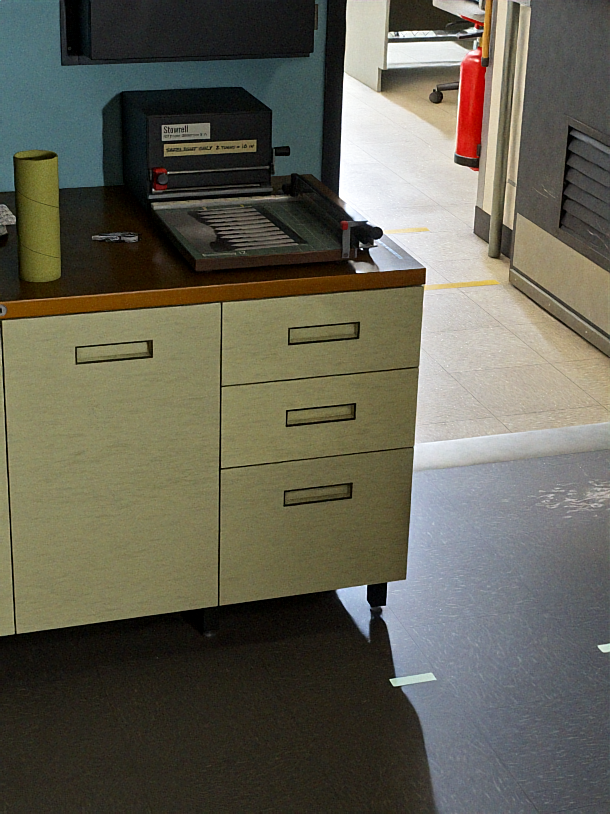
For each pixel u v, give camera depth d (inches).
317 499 120.36
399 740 112.65
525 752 111.79
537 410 166.69
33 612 116.18
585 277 184.34
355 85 307.36
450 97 300.28
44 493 112.86
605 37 174.80
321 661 121.66
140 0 122.80
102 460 113.30
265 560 120.68
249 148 125.98
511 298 198.31
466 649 123.83
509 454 156.18
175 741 111.75
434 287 201.14
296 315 113.74
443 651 123.47
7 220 120.85
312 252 114.39
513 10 200.37
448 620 127.70
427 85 309.27
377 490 121.43
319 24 133.39
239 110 124.93
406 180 246.51
